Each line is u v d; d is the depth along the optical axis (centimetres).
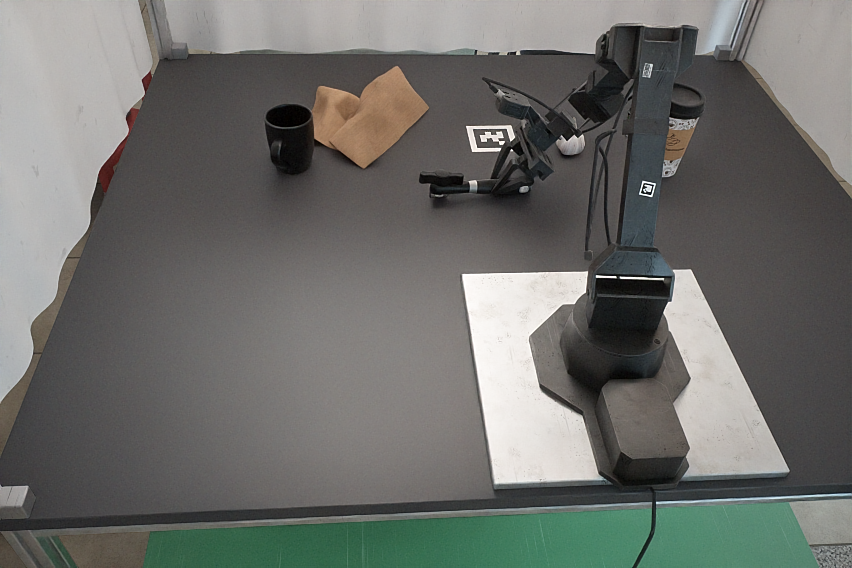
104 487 85.3
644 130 85.1
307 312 106.8
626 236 88.6
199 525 87.4
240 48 163.9
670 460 83.7
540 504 87.7
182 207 123.3
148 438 90.3
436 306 108.7
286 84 154.4
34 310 103.4
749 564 142.7
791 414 96.7
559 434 91.3
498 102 118.3
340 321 105.7
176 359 99.5
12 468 86.6
